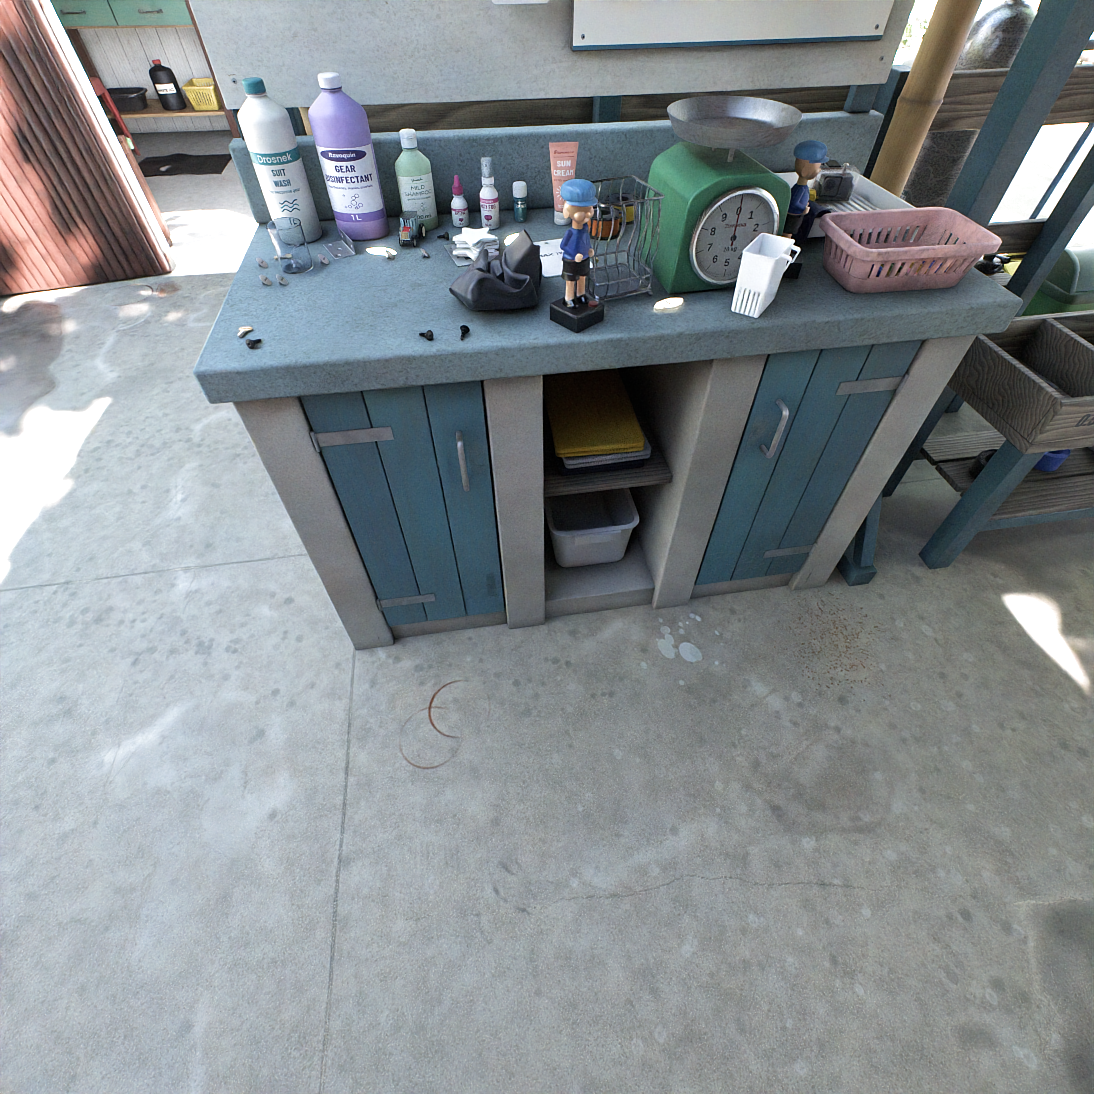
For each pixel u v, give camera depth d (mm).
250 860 1157
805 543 1444
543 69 1072
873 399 1117
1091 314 1483
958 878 1137
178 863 1154
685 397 1136
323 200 1163
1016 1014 1001
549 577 1533
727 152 924
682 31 1049
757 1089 938
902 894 1118
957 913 1098
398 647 1482
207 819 1208
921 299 964
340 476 1048
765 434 1140
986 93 1431
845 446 1203
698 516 1291
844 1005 1007
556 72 1078
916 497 1849
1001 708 1372
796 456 1202
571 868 1146
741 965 1044
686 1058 962
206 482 1897
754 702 1381
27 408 2167
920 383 1100
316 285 1000
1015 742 1318
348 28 989
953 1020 995
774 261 851
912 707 1373
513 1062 958
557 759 1290
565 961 1047
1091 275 1918
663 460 1301
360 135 1007
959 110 1449
